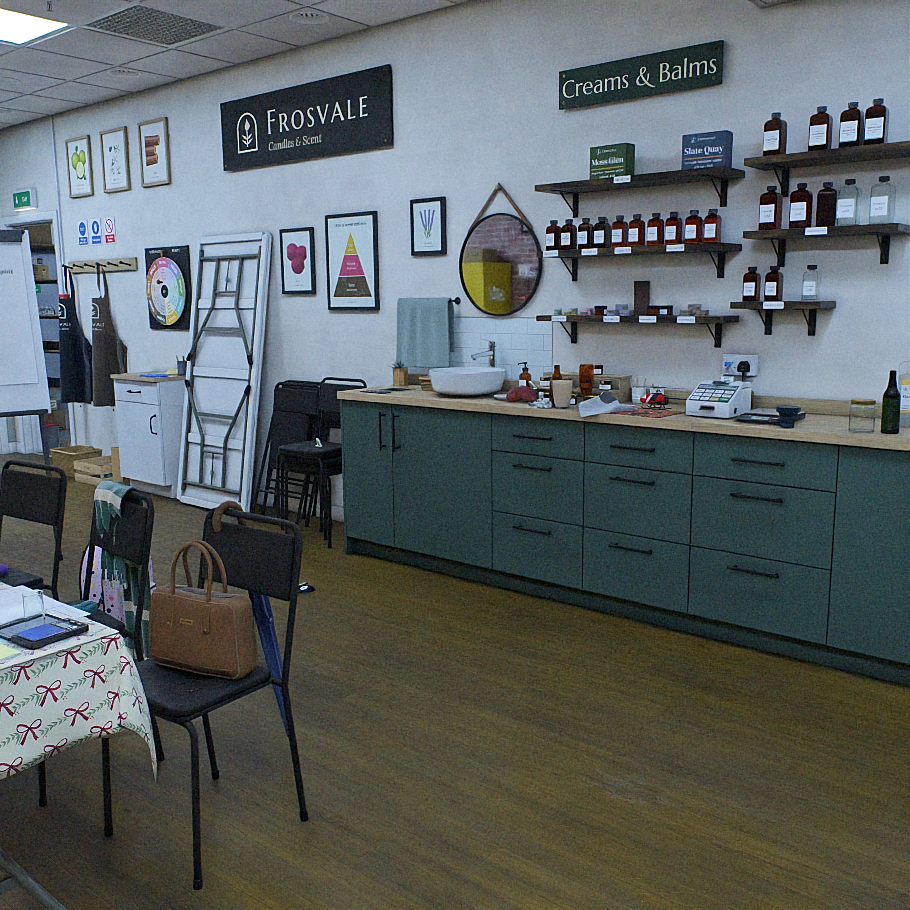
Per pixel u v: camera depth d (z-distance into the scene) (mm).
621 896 2119
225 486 5958
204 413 6057
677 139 3957
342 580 4510
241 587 2433
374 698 3179
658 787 2587
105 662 1776
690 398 3684
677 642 3663
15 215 7853
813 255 3660
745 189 3798
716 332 3959
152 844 2340
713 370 3998
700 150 3747
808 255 3673
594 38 4143
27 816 2473
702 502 3578
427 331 4899
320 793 2573
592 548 3938
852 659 3355
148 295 6647
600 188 4119
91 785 2628
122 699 1753
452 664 3466
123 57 5524
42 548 5148
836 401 3666
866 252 3532
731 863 2238
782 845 2309
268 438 5800
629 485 3778
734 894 2122
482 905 2093
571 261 4381
